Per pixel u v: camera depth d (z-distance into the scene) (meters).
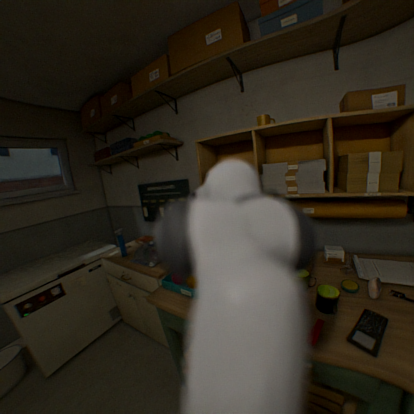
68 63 1.016
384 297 0.582
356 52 0.717
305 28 0.630
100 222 2.132
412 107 0.511
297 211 0.208
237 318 0.103
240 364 0.094
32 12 0.695
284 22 0.660
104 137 1.906
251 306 0.104
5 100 1.228
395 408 0.386
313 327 0.498
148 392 0.984
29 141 1.432
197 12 0.814
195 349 0.116
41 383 1.037
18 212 1.348
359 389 0.408
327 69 0.806
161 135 1.231
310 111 0.914
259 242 0.180
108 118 1.462
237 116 1.127
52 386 1.014
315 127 0.850
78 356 1.240
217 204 0.203
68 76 1.150
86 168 1.953
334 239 1.021
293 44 0.741
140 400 0.932
